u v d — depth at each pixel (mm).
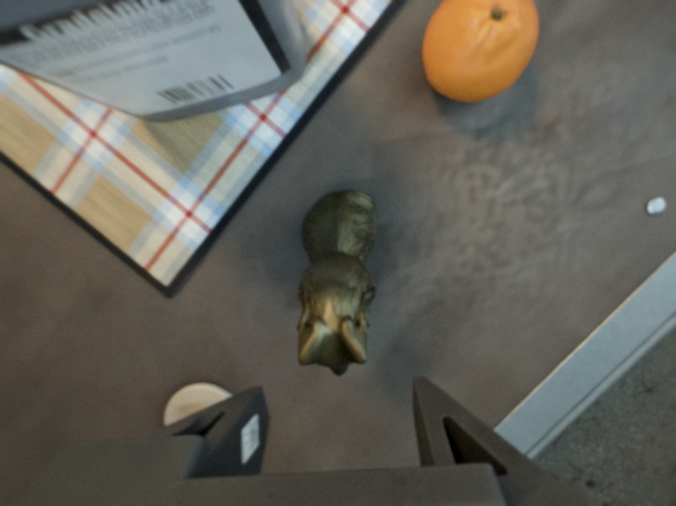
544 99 219
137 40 131
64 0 104
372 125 227
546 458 912
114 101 178
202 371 258
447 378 248
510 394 247
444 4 183
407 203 233
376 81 223
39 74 141
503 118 222
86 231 245
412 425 255
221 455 82
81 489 65
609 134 220
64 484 67
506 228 232
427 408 105
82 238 249
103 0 107
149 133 233
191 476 68
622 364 271
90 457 71
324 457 262
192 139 232
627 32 212
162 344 257
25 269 255
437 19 183
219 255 245
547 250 232
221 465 82
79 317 258
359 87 225
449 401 106
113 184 239
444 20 179
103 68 144
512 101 221
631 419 885
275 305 248
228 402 107
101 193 241
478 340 243
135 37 129
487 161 227
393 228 236
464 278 238
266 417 121
